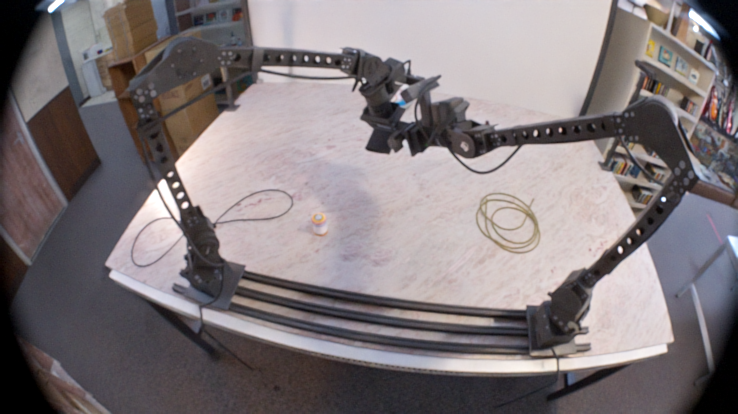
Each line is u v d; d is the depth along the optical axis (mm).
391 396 1266
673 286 1545
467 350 607
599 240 844
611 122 343
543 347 587
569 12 1037
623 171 1640
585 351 584
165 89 363
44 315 1196
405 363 611
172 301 677
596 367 573
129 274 713
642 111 274
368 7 1250
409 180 1026
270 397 1226
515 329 638
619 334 601
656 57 1127
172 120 2178
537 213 930
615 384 1143
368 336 637
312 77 548
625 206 962
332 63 576
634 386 1092
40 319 1157
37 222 1625
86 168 2313
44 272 1462
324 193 975
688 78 1095
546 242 844
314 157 1106
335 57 571
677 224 2028
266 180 1015
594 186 1041
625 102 1292
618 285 715
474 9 1167
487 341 638
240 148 1150
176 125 2211
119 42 1593
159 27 3420
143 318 1424
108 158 2600
